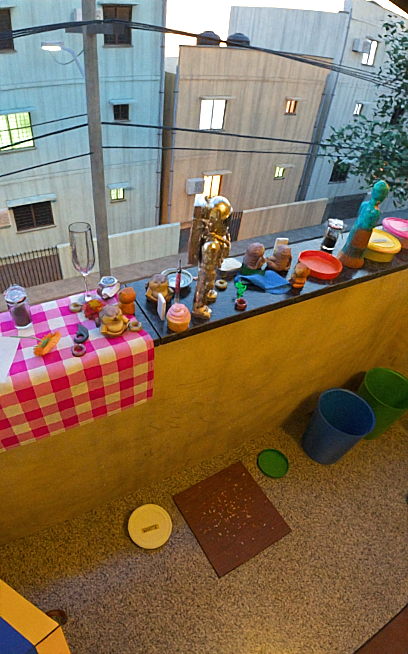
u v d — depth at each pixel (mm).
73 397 855
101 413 953
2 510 1138
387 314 1443
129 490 1465
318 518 1424
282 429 1735
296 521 1416
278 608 1185
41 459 1035
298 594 1218
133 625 1143
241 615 1171
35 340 851
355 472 1574
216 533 1369
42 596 1194
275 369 1306
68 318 912
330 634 1115
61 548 1319
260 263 1096
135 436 1184
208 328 931
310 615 1165
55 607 1171
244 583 1248
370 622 1133
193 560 1306
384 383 1688
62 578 1242
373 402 1534
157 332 889
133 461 1301
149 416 1138
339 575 1261
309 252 1171
